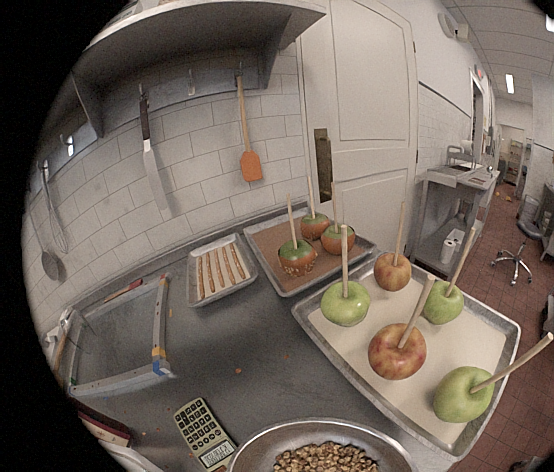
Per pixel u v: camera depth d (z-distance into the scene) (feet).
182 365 0.607
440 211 5.641
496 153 12.151
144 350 0.597
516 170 14.000
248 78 1.205
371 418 0.470
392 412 0.444
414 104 2.760
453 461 0.178
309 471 0.253
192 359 0.655
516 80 4.367
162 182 1.158
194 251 1.460
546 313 2.405
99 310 0.649
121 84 0.412
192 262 1.353
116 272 0.999
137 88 0.573
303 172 2.078
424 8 1.579
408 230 4.429
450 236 5.003
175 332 0.778
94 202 0.668
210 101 1.127
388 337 0.598
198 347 0.727
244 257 1.409
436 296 0.739
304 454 0.320
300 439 0.367
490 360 0.532
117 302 0.816
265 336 0.837
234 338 0.811
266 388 0.593
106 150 0.615
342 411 0.509
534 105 3.756
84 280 0.652
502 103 8.693
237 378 0.617
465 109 4.509
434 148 3.827
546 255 4.432
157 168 1.076
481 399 0.294
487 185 2.701
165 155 1.083
